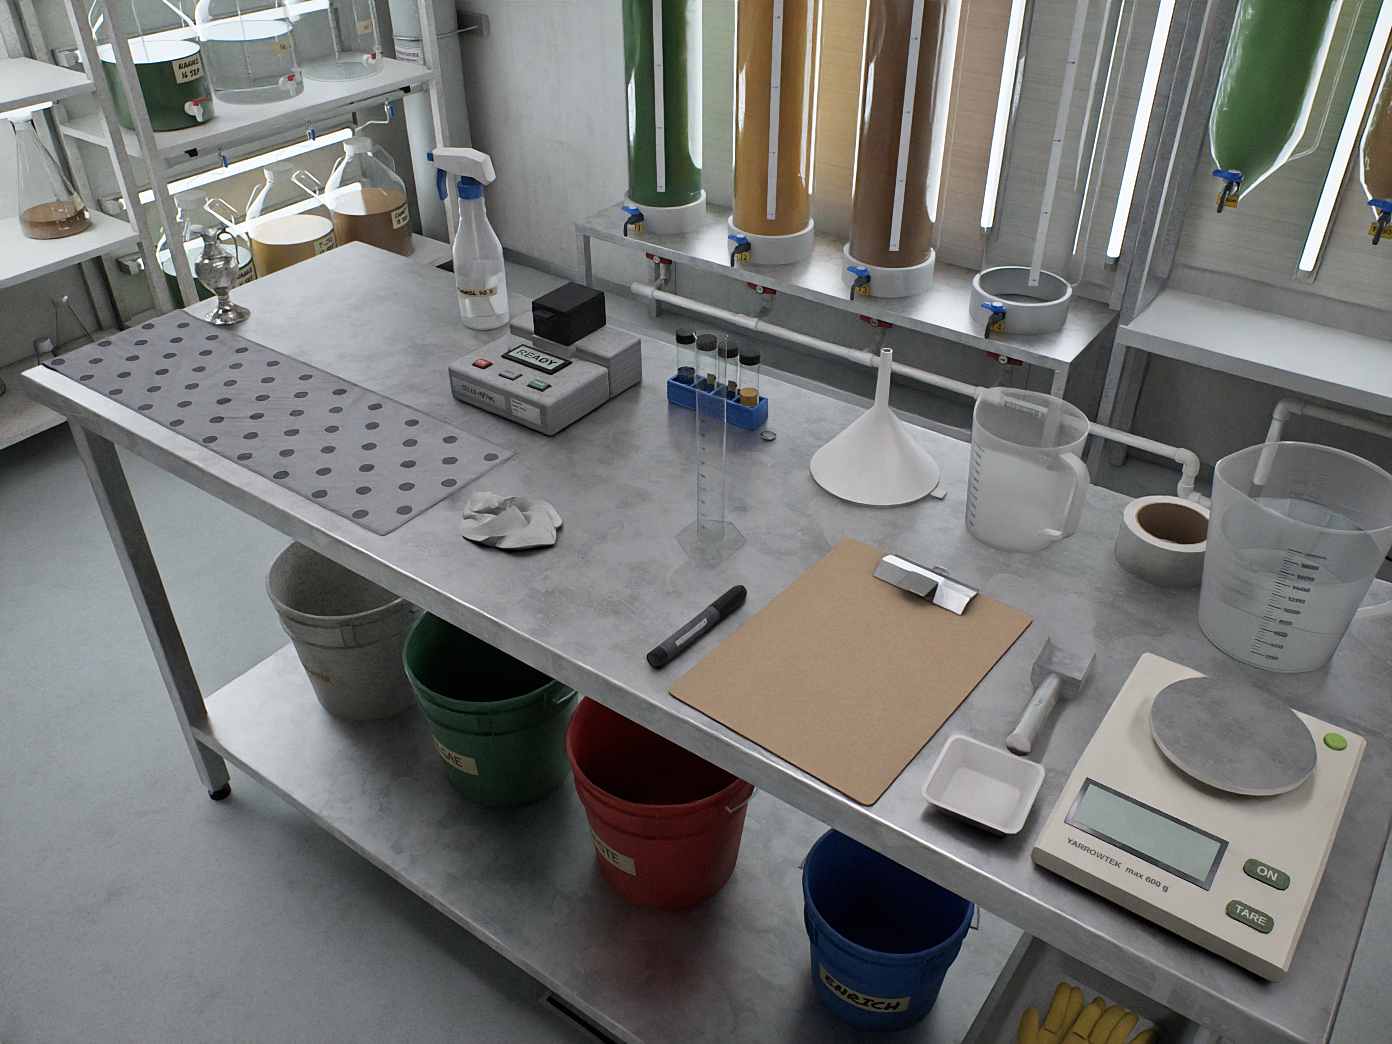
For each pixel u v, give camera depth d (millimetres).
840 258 3096
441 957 1843
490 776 1784
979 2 2730
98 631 2490
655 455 1423
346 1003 1778
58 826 2058
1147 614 1175
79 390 1558
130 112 2837
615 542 1276
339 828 1804
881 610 1175
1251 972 844
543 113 3717
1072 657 1120
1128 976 870
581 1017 1760
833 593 1198
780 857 1759
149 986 1802
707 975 1596
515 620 1167
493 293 1679
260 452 1426
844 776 993
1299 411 2435
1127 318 2585
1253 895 854
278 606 1849
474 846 1775
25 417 2960
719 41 3195
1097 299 2920
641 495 1351
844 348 3042
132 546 1773
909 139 2674
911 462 1343
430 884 1718
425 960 1839
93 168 3208
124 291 3403
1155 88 2555
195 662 2410
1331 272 2560
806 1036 1523
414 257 3814
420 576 1226
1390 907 1920
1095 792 926
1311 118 2440
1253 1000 825
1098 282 2885
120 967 1829
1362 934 1878
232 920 1899
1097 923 877
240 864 1991
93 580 2635
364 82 3417
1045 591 1205
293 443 1443
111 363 1619
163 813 2082
